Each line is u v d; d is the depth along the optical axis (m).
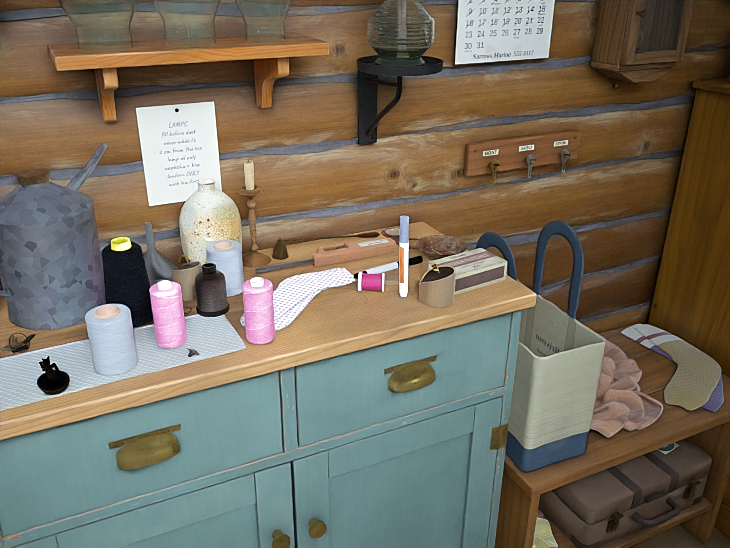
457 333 1.129
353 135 1.328
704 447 1.724
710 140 1.645
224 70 1.169
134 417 0.925
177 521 1.026
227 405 0.984
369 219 1.415
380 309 1.094
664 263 1.838
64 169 1.122
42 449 0.885
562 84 1.494
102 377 0.913
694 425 1.501
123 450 0.929
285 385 1.016
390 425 1.144
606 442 1.447
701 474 1.681
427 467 1.236
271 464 1.063
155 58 0.968
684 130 1.720
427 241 1.308
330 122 1.289
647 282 1.888
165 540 1.039
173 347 0.966
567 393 1.315
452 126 1.422
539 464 1.362
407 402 1.140
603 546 1.606
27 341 0.994
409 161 1.396
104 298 1.089
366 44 1.260
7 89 1.042
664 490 1.632
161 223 1.227
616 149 1.644
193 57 0.990
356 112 1.304
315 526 1.125
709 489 1.734
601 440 1.453
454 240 1.307
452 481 1.281
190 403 0.956
